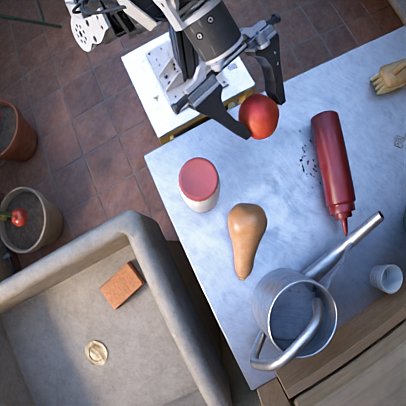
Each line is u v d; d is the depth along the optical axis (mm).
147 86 983
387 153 557
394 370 168
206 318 959
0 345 631
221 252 536
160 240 661
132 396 651
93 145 1449
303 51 1507
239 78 982
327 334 402
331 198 504
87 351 665
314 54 1504
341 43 1515
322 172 522
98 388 654
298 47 1511
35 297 686
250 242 486
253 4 1553
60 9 1577
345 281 524
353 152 558
